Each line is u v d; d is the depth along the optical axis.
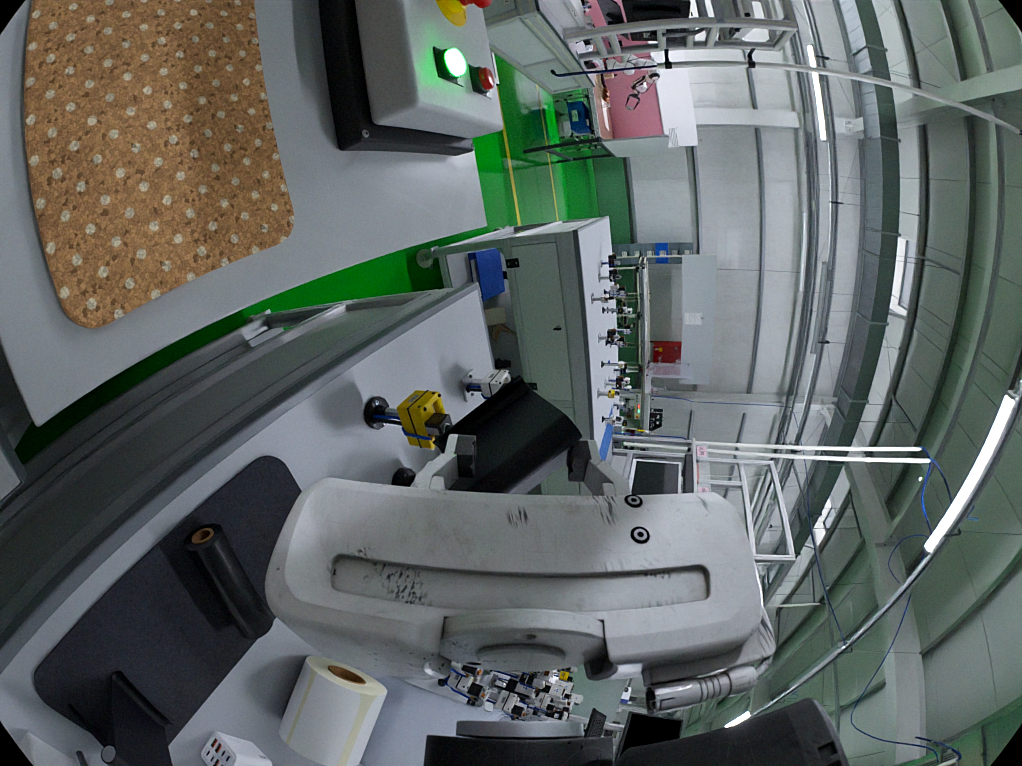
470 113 0.271
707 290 5.244
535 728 0.070
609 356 2.307
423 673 0.102
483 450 0.214
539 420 0.199
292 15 0.154
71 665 0.073
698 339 5.676
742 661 0.092
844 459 2.121
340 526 0.128
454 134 0.317
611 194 6.560
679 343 7.319
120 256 0.105
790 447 2.427
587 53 1.442
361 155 0.255
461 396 0.619
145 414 0.375
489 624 0.091
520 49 1.311
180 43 0.092
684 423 8.440
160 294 0.130
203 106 0.124
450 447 0.183
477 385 0.626
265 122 0.166
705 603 0.104
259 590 0.262
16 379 0.059
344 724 0.234
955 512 1.230
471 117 0.275
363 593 0.108
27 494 0.269
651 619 0.101
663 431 8.778
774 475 2.325
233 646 0.220
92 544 0.133
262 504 0.279
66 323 0.084
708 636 0.093
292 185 0.202
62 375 0.083
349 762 0.216
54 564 0.111
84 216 0.081
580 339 1.690
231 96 0.138
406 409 0.374
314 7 0.167
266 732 0.219
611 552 0.125
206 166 0.139
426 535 0.129
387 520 0.133
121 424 0.517
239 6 0.112
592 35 1.179
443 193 0.370
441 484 0.160
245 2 0.114
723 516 0.136
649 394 5.497
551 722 0.073
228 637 0.218
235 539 0.248
